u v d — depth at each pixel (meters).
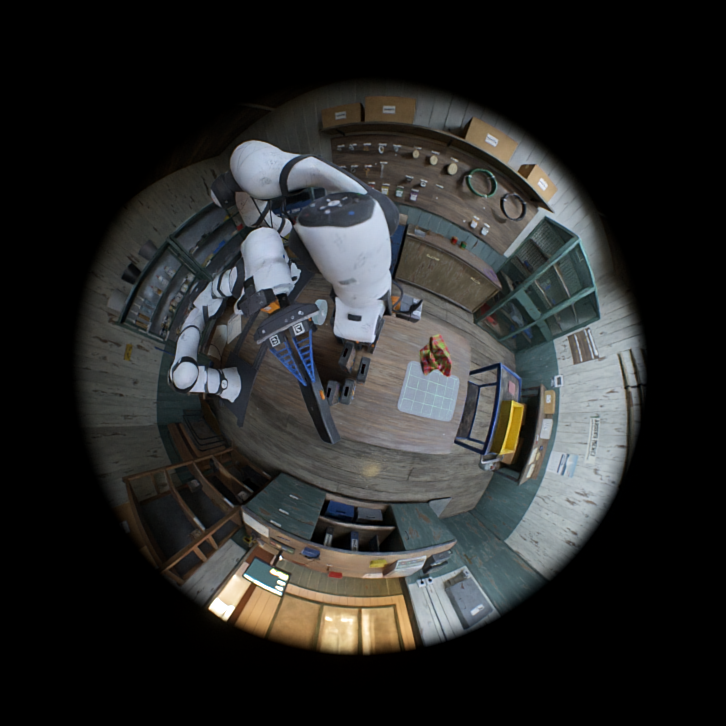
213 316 0.321
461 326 1.638
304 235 0.071
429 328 0.608
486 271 0.888
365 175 0.428
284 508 0.587
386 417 0.524
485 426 1.312
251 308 0.128
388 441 0.502
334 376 0.558
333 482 1.207
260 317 0.624
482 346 1.578
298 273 0.627
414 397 0.538
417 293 1.734
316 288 1.740
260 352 0.554
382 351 0.581
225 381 0.406
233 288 0.172
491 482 0.964
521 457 0.652
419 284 1.628
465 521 0.633
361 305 0.182
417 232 0.894
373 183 0.534
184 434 0.581
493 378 1.468
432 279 1.435
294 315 0.218
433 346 0.567
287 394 0.540
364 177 0.458
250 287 0.124
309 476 1.216
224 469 0.672
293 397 0.538
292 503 0.699
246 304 0.122
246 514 0.303
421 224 0.977
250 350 0.583
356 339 0.207
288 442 1.310
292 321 0.222
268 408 1.391
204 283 0.205
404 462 1.269
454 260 0.984
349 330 0.203
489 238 0.577
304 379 0.272
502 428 0.510
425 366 0.544
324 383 0.552
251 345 0.589
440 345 0.587
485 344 1.588
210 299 0.264
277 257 0.165
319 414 0.275
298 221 0.062
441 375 0.557
